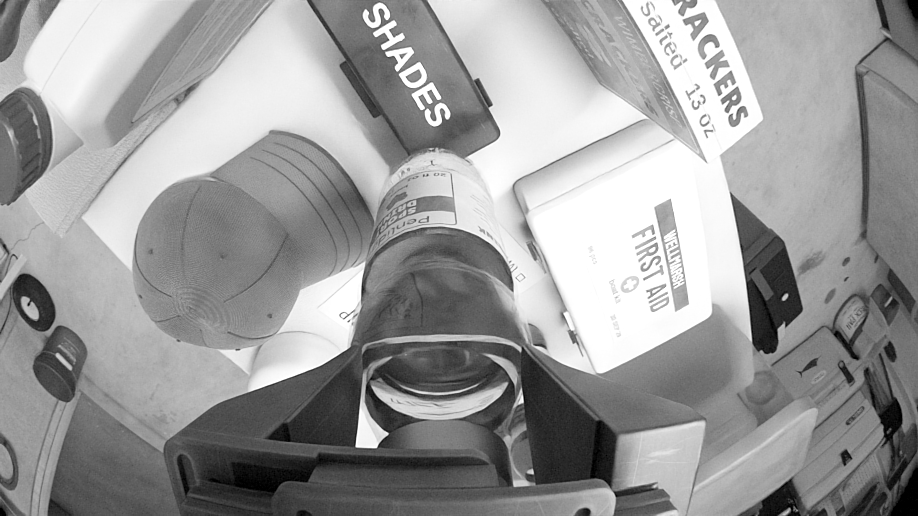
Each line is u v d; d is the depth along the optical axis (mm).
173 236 317
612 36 242
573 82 377
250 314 350
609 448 78
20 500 768
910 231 1044
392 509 56
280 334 490
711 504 446
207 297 335
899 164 1000
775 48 1081
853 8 963
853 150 1317
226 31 249
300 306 475
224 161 378
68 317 1333
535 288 497
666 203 371
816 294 1762
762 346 1283
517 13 340
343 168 368
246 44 326
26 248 1143
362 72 307
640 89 270
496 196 431
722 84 211
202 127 358
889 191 1147
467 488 62
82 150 281
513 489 59
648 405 87
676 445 75
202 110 350
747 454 364
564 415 103
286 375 442
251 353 506
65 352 1275
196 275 322
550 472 110
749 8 1010
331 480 63
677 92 213
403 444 119
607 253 392
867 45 1046
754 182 1349
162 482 2026
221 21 214
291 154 363
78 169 290
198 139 363
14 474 824
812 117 1224
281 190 369
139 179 373
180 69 214
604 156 383
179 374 1535
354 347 147
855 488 1394
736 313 575
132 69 136
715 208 468
